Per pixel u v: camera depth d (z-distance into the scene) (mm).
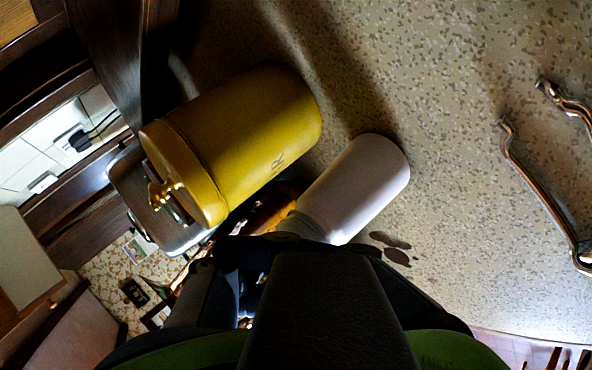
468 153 168
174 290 288
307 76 241
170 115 218
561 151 115
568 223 124
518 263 177
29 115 419
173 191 272
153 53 222
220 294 90
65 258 1839
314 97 249
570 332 153
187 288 92
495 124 142
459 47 133
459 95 151
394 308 66
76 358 1696
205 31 311
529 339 199
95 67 454
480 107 144
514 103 126
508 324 216
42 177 719
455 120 163
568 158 113
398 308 65
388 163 200
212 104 218
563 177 121
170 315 78
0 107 370
